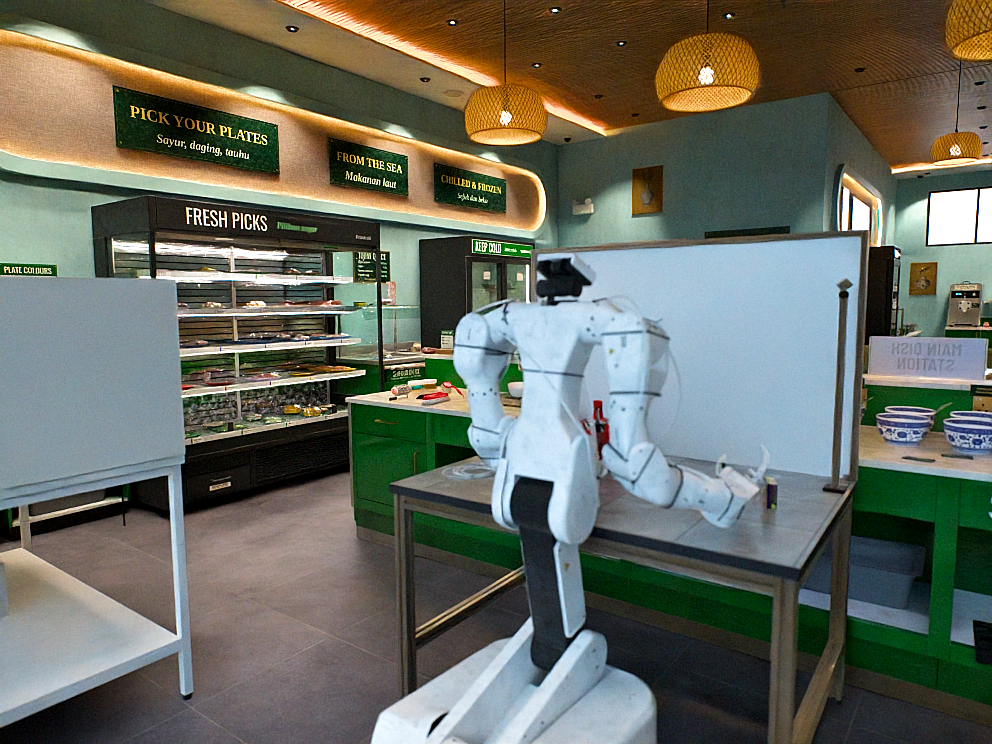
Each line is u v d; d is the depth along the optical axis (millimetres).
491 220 7968
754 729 2124
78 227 4417
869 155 9385
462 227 7461
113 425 2044
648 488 1461
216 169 5162
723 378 2425
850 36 5583
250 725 2164
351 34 5275
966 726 2131
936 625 2172
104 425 2024
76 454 1966
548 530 1592
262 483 4756
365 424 3727
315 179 5906
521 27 5342
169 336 2167
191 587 3221
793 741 1734
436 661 2541
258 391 5472
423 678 2426
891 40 5663
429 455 3455
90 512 4208
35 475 1885
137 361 2091
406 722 1566
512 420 1769
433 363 4255
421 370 6146
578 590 1703
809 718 1819
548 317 1609
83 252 4450
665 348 1520
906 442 2418
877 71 6442
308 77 5794
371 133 6395
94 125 4457
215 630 2795
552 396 1592
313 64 5828
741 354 2381
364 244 5362
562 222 9129
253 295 5314
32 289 1854
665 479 1474
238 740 2090
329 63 5910
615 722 1559
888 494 2222
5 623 2388
